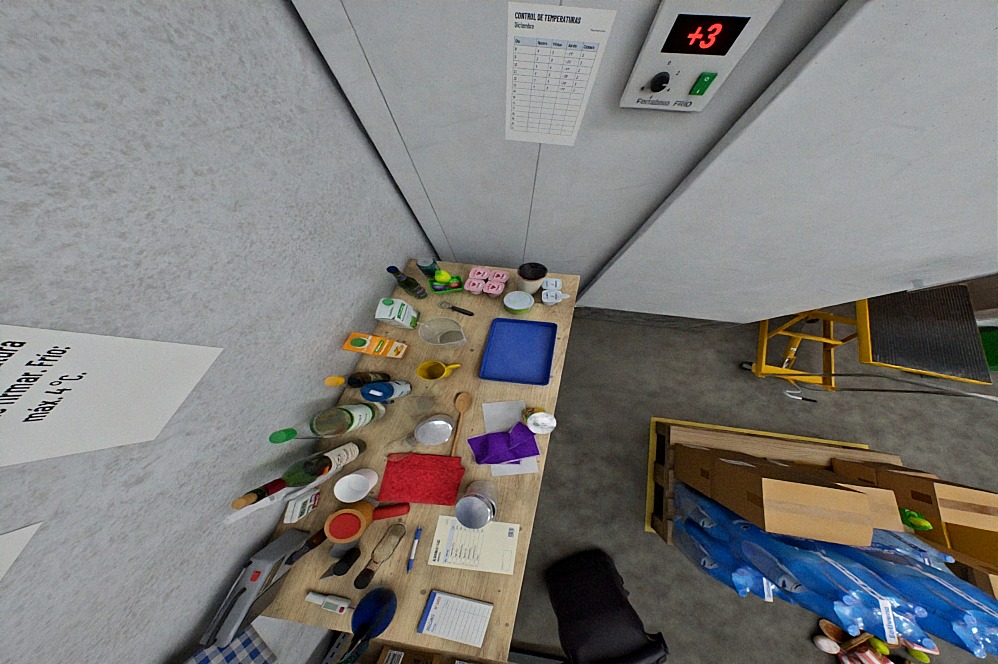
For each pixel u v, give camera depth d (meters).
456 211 0.823
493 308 0.874
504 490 0.672
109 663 0.386
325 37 0.410
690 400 1.586
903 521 1.212
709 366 1.666
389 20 0.379
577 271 1.155
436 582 0.603
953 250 0.647
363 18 0.381
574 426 1.535
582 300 1.402
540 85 0.439
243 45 0.349
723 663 1.152
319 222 0.539
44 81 0.227
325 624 0.577
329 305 0.629
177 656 0.487
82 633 0.348
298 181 0.472
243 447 0.506
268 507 0.609
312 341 0.606
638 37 0.364
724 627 1.197
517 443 0.689
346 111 0.532
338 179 0.557
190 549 0.458
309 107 0.457
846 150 0.436
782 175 0.498
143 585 0.402
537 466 0.689
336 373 0.723
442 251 1.125
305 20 0.391
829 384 1.497
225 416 0.456
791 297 1.036
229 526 0.522
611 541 1.323
